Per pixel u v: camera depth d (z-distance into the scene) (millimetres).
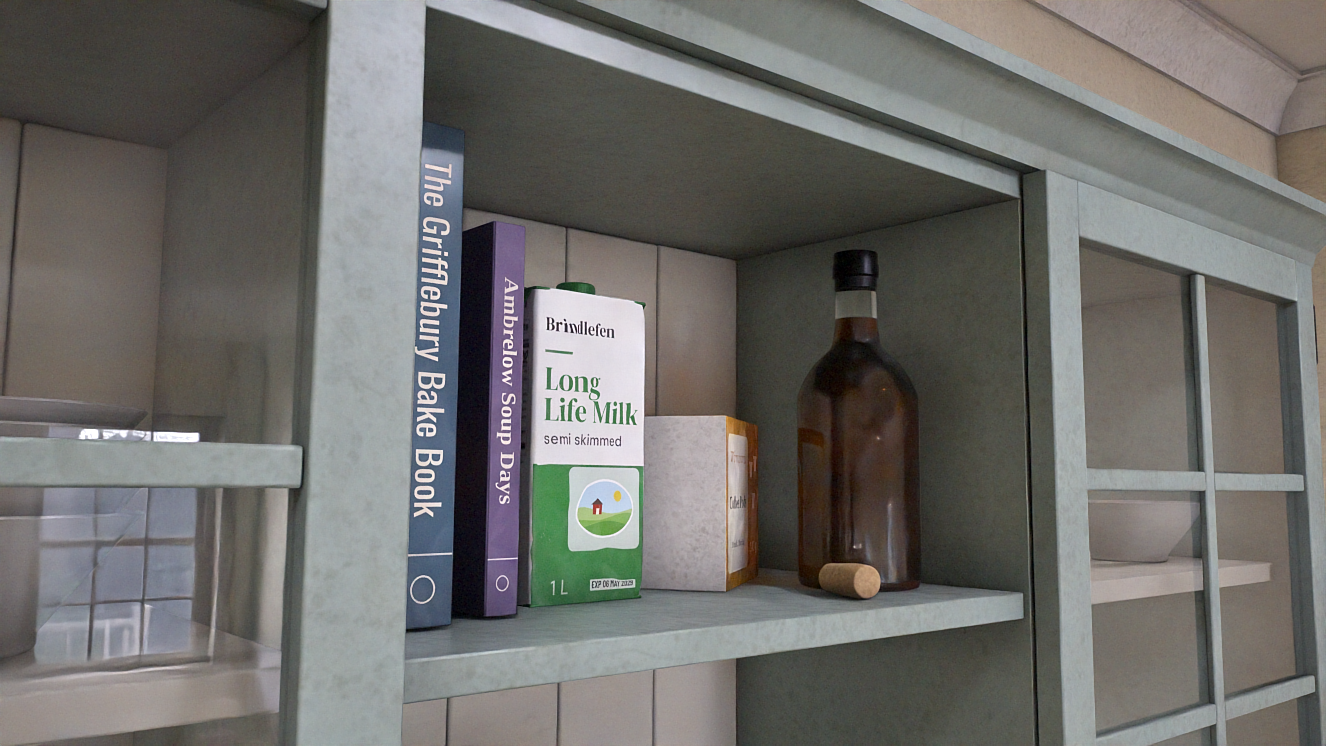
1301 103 1895
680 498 732
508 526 575
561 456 643
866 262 774
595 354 666
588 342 663
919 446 770
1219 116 1792
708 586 720
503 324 583
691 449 733
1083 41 1506
